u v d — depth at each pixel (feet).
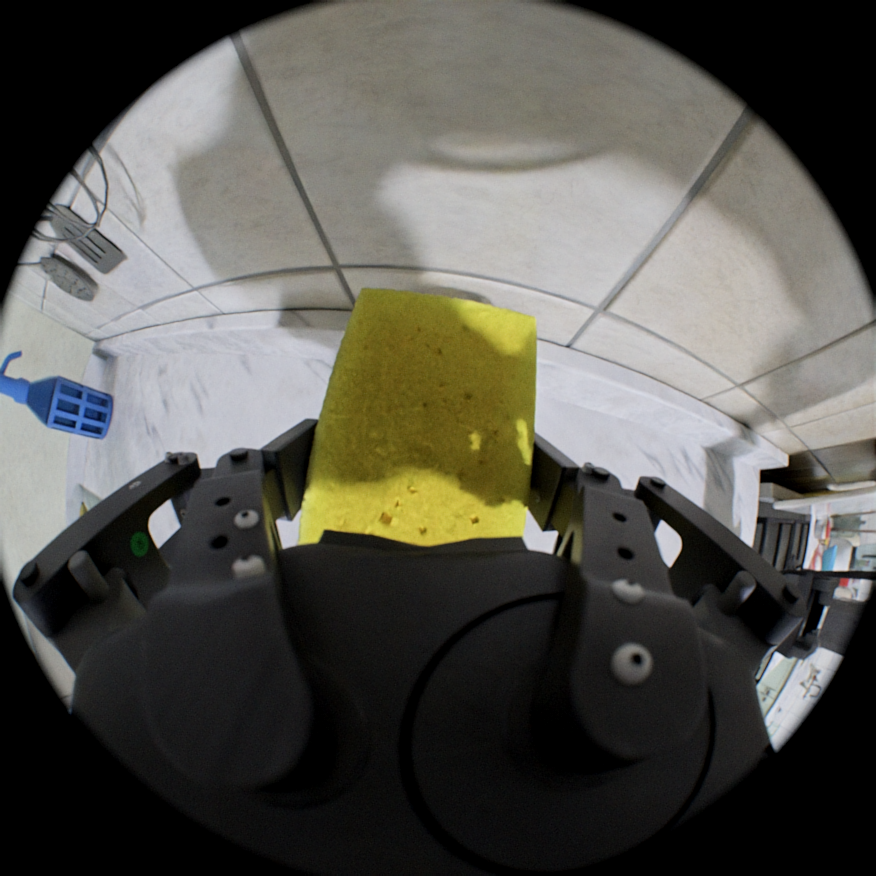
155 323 0.572
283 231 0.294
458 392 0.268
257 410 0.705
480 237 0.298
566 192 0.186
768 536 0.669
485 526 0.246
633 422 0.682
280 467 0.196
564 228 0.241
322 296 0.496
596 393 0.572
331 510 0.237
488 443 0.261
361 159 0.178
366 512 0.239
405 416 0.259
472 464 0.257
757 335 0.201
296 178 0.195
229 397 0.716
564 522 0.208
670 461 0.660
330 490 0.240
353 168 0.191
